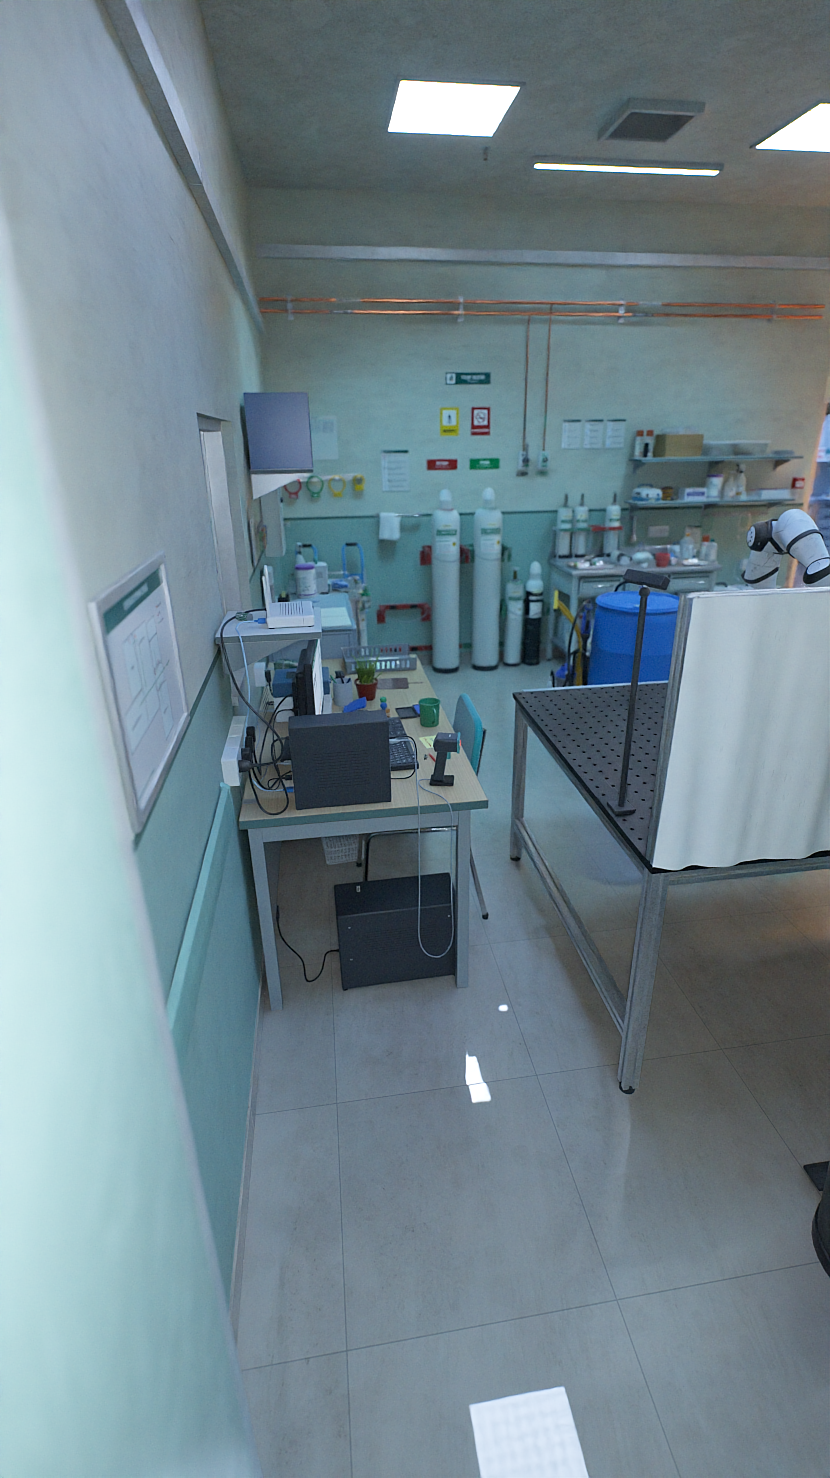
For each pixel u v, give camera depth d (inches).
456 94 129.56
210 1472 24.27
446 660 222.21
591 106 136.12
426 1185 70.29
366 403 199.66
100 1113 16.29
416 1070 83.14
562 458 213.72
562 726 99.93
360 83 126.12
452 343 197.09
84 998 15.81
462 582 223.83
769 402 216.64
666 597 159.02
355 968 94.03
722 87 129.43
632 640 151.64
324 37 111.61
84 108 40.33
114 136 46.81
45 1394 12.62
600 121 142.62
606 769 86.78
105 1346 15.59
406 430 204.00
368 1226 66.69
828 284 206.08
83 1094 15.36
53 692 15.27
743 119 142.64
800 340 210.96
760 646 58.80
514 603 221.62
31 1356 12.20
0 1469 10.96
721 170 165.78
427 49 115.45
